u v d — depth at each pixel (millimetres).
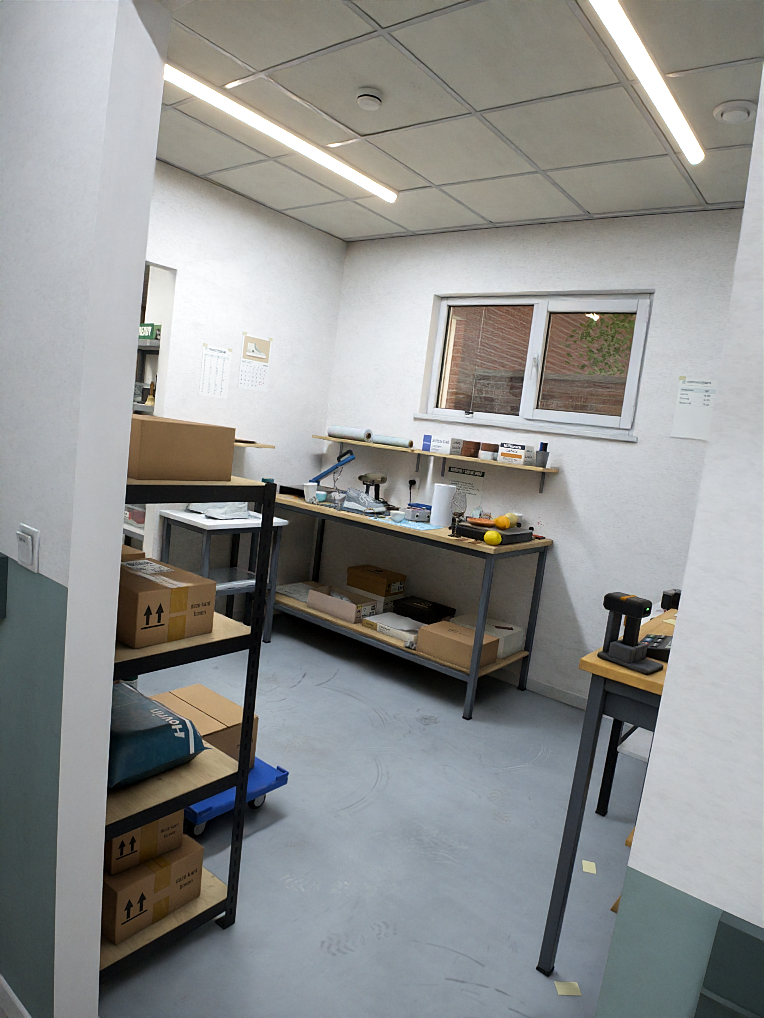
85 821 1260
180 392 3791
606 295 3600
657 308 3353
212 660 3685
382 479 4304
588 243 3568
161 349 3733
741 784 502
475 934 1851
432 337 4266
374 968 1686
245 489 1564
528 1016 1584
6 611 1327
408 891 2003
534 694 3771
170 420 1556
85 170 1106
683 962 529
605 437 3511
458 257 4079
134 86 1092
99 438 1159
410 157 3039
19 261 1269
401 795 2548
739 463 501
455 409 4248
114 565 1224
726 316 3151
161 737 1614
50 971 1262
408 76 2321
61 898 1242
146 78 1106
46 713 1226
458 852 2229
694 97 2194
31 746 1272
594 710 1637
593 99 2311
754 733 497
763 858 492
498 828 2399
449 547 3370
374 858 2144
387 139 2873
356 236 4492
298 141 2919
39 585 1230
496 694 3704
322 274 4509
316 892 1949
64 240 1153
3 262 1316
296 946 1728
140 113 1110
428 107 2536
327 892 1955
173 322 3676
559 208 3449
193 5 2020
